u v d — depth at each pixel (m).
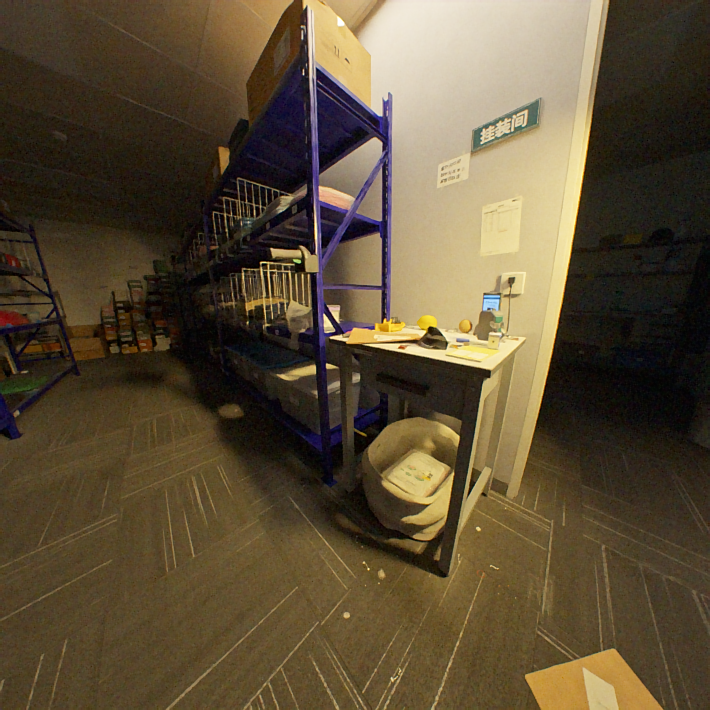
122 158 2.111
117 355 3.933
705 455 1.219
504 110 0.766
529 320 0.851
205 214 2.060
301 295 2.024
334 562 0.774
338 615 0.627
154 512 0.945
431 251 1.087
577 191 0.698
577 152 0.659
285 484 1.135
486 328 0.725
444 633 0.584
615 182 2.448
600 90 1.436
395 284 1.279
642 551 0.755
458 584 0.699
